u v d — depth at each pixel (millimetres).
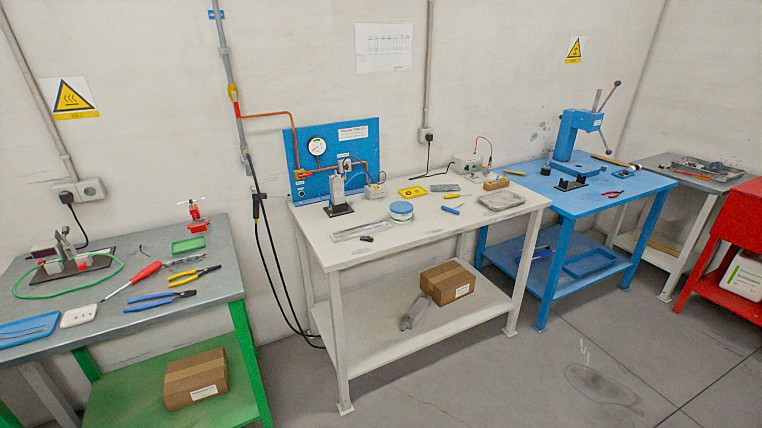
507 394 1777
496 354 1990
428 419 1672
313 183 1703
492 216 1561
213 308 1821
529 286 2164
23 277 1188
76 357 1546
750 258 1989
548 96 2233
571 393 1777
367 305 2039
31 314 1070
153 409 1506
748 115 2099
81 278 1219
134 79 1278
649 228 2213
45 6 1103
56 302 1114
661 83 2458
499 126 2158
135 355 1741
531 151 2382
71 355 1602
